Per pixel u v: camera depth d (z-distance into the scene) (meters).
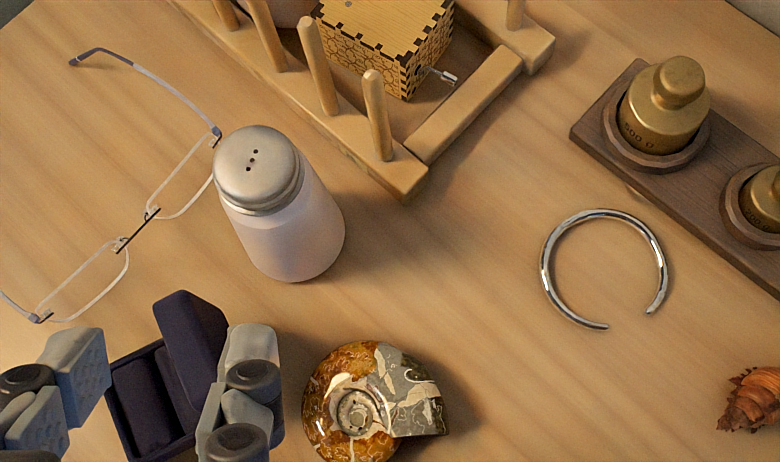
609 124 0.432
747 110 0.456
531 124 0.460
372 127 0.397
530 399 0.412
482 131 0.461
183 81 0.482
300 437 0.412
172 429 0.399
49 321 0.439
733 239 0.420
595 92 0.464
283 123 0.469
